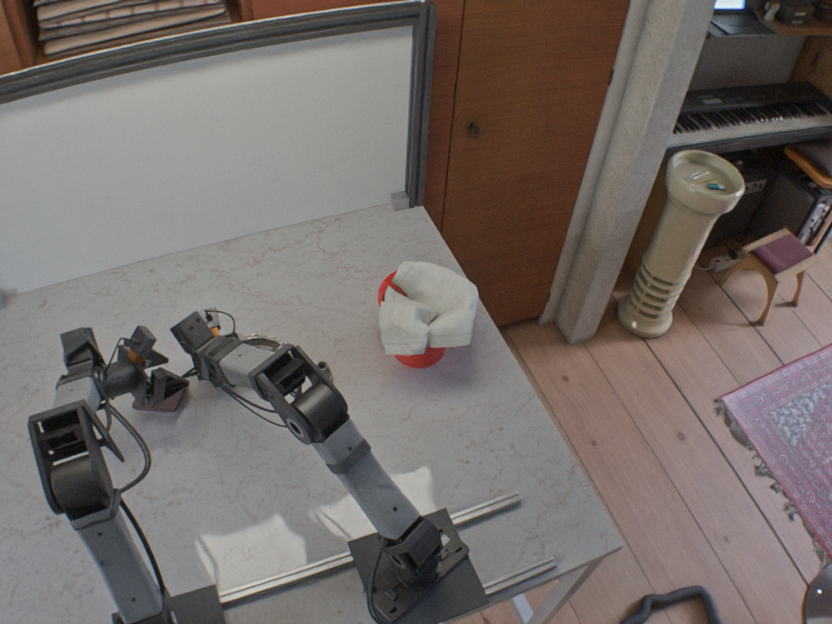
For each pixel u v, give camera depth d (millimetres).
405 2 1307
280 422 1279
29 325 1393
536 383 2481
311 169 1550
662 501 2177
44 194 1296
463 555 1088
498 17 1523
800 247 2690
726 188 2146
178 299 1471
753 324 2750
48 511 1111
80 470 756
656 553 2051
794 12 2398
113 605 1014
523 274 2360
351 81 1410
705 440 2347
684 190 2090
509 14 1527
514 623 1886
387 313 1261
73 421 802
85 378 934
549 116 1831
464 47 1557
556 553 1135
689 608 1928
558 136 1904
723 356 2620
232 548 1104
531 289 2450
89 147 1266
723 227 3008
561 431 2345
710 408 2444
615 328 2684
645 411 2421
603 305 2479
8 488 1131
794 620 1896
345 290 1519
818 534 2096
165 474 1186
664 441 2337
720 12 2376
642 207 2101
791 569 2015
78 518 766
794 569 2015
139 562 832
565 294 2544
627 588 1970
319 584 1074
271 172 1510
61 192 1312
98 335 1388
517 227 2151
